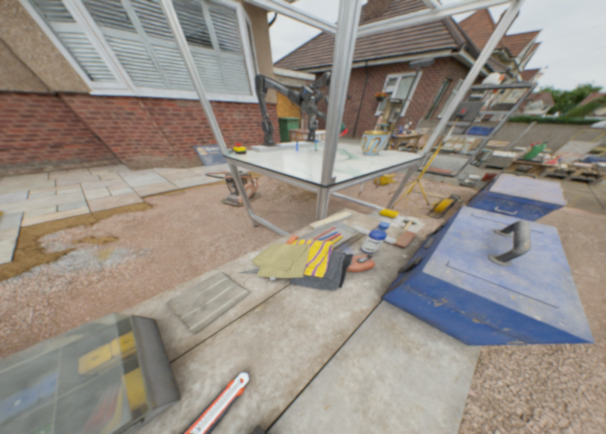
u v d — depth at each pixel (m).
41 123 2.812
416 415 0.261
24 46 2.000
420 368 0.309
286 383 0.288
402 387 0.287
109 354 0.282
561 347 0.987
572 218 2.272
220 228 1.889
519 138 5.455
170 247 1.617
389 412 0.263
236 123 3.638
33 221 1.832
